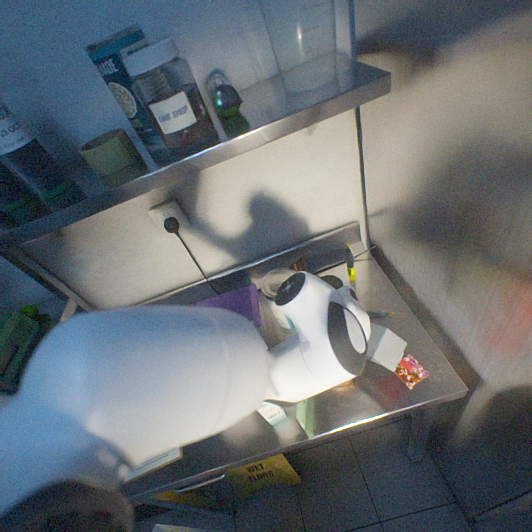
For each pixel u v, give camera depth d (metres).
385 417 0.651
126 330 0.185
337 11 0.606
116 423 0.165
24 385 0.171
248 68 0.641
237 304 0.851
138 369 0.175
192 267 0.990
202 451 0.710
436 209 0.536
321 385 0.419
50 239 0.826
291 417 0.699
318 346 0.406
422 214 0.590
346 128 0.769
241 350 0.236
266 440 0.682
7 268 0.863
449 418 0.862
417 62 0.448
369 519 1.163
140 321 0.197
